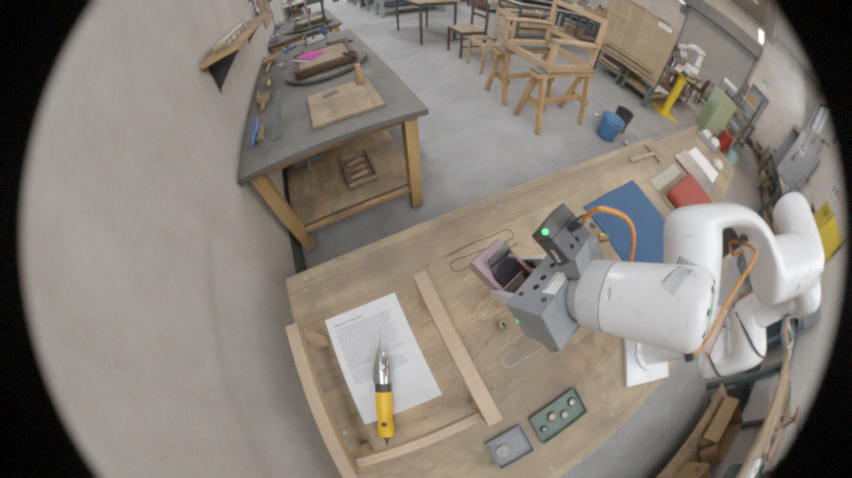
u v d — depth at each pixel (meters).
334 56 1.329
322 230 1.710
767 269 0.099
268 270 0.983
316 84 1.305
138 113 0.287
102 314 0.141
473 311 0.654
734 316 0.243
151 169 0.359
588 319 0.207
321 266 0.716
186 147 0.540
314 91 1.256
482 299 0.670
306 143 1.002
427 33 3.888
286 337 0.888
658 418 0.963
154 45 0.281
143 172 0.326
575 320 0.247
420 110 1.100
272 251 1.105
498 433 0.491
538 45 2.017
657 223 0.794
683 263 0.165
